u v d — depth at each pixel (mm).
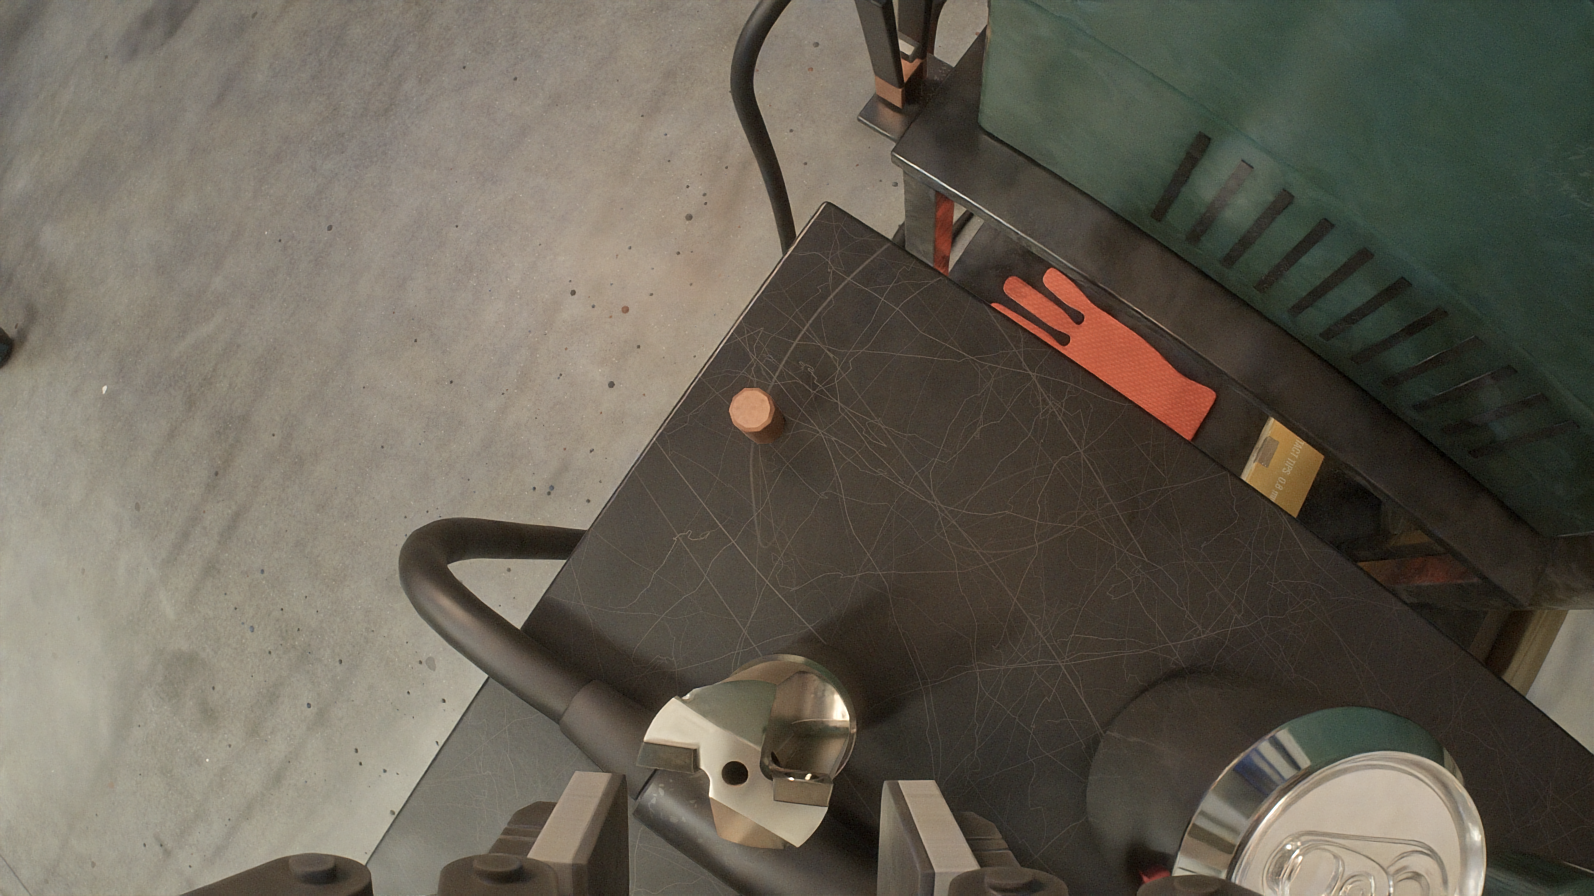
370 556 1209
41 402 1300
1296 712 181
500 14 1297
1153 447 294
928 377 304
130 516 1254
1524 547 518
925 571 296
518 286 1237
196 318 1283
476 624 286
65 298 1320
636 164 1244
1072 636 289
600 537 306
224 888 84
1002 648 291
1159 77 412
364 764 1174
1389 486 532
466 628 285
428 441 1221
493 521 410
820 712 223
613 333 1216
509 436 1212
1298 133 377
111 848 1192
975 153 582
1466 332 407
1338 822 161
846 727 226
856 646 295
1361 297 453
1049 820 283
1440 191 340
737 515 303
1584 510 448
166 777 1198
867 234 311
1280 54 341
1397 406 522
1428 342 441
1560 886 165
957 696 290
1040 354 301
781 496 303
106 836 1195
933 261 730
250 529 1231
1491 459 488
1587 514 449
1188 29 367
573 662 302
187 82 1347
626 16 1276
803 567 300
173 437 1262
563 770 298
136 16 1385
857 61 1236
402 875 298
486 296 1239
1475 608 847
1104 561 291
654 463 308
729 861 260
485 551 393
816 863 259
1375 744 165
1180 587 288
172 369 1277
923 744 289
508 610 1183
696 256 1220
